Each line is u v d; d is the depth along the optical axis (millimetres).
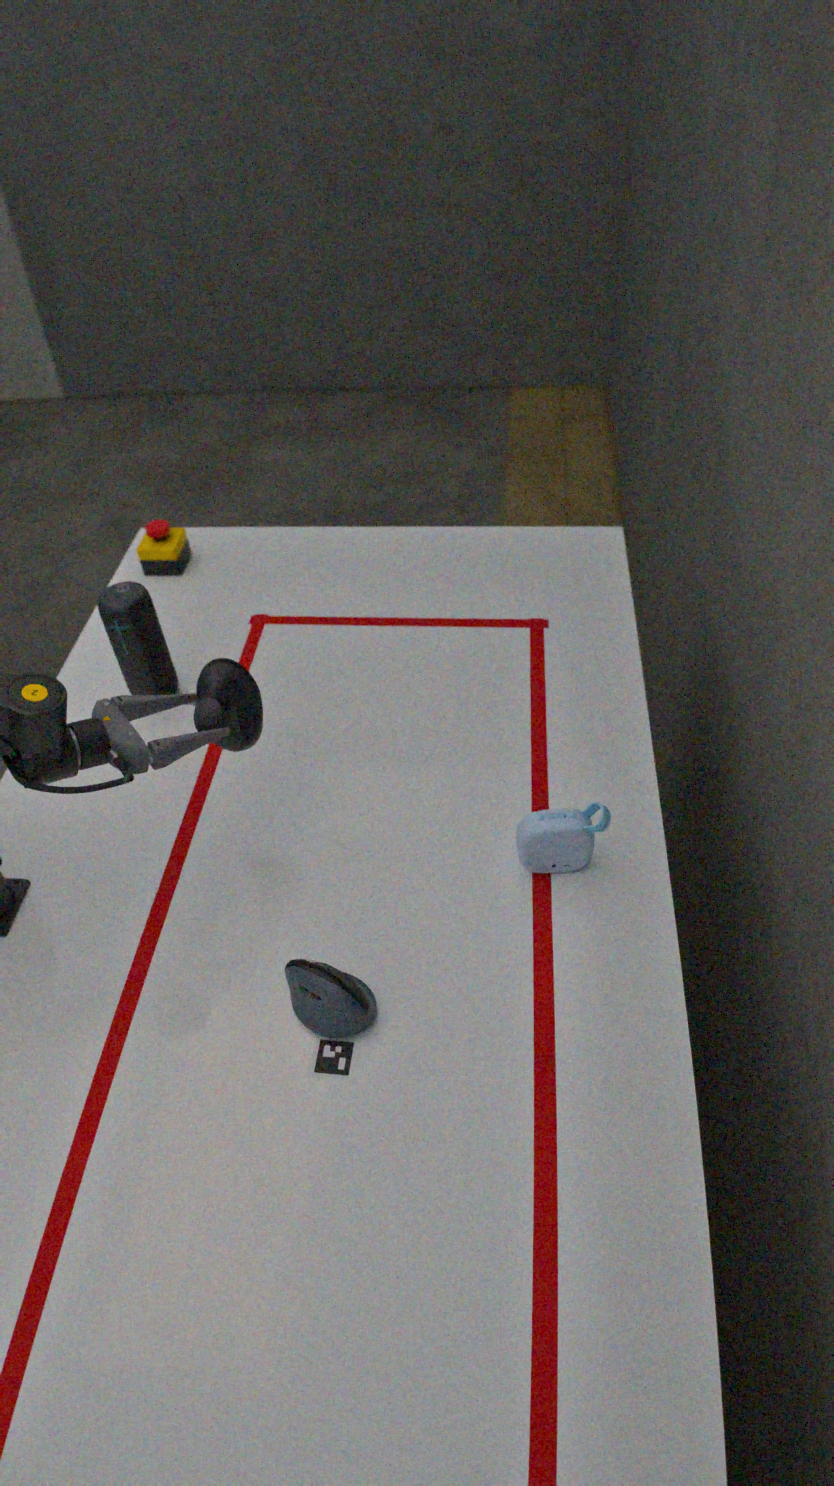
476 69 2884
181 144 3154
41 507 3270
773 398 1202
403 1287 735
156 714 1263
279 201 3279
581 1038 884
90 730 889
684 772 1778
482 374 3699
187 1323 722
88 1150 833
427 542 1527
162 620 1419
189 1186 805
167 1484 635
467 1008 915
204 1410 673
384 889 1026
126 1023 927
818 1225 894
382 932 986
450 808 1105
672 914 978
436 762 1162
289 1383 686
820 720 992
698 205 1719
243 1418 668
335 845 1076
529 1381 677
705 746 1593
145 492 3288
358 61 2902
